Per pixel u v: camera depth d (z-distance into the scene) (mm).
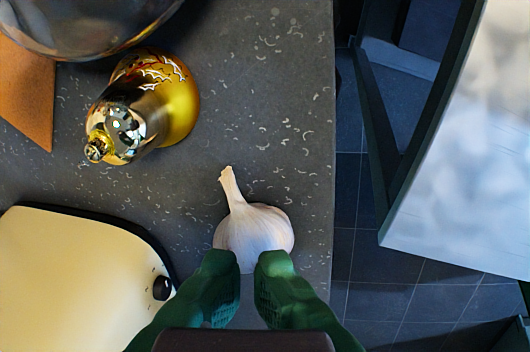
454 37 191
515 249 242
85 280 232
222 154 223
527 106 170
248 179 230
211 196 249
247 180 231
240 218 208
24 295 215
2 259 247
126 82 165
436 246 264
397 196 260
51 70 210
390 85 1007
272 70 179
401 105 1037
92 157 151
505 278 1371
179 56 186
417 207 245
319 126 192
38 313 203
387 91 1023
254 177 228
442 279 1482
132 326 244
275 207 223
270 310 128
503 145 193
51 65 207
